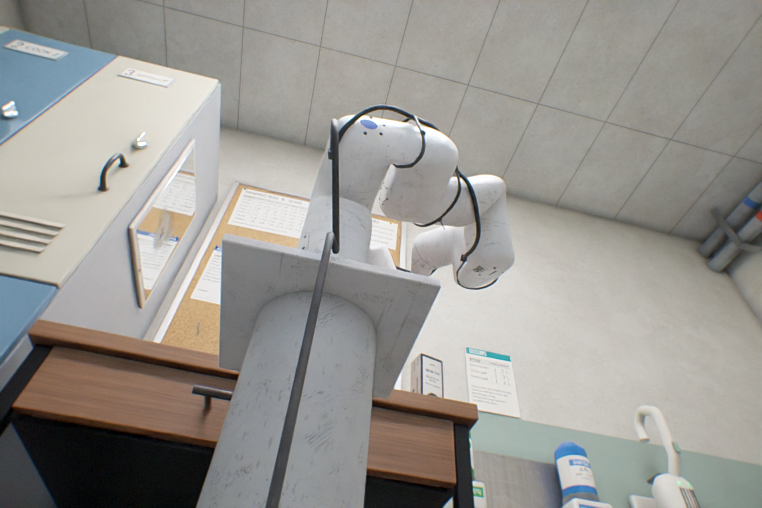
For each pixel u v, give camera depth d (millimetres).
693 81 1840
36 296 764
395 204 753
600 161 2093
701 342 1780
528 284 1796
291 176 1951
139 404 653
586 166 2114
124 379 674
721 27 1710
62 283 803
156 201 1107
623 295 1880
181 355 711
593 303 1802
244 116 2071
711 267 2163
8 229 849
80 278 854
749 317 1967
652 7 1683
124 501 786
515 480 1181
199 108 1313
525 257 1914
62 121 1112
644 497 1238
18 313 736
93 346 690
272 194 1816
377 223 1832
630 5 1684
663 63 1805
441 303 1619
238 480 354
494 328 1590
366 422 438
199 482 714
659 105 1911
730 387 1640
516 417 1355
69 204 926
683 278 2066
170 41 1880
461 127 2036
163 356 703
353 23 1791
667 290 1973
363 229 633
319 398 407
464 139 2072
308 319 371
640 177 2131
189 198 1355
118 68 1349
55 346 686
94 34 1882
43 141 1045
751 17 1684
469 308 1632
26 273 791
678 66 1808
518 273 1830
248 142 2061
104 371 675
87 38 1894
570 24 1739
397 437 705
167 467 687
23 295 760
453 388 1379
